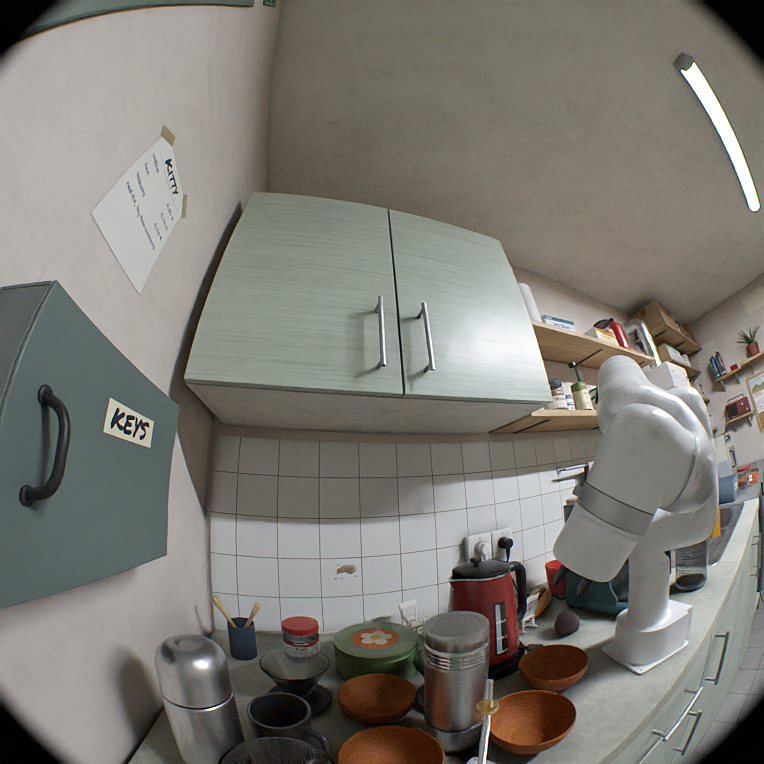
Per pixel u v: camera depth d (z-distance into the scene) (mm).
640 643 201
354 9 339
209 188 437
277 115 644
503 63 469
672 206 774
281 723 185
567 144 692
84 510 125
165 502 268
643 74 314
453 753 145
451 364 570
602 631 332
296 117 663
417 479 772
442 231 761
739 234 696
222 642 411
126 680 132
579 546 180
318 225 638
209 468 642
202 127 315
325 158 827
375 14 357
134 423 213
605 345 995
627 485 160
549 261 1299
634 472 158
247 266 537
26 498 70
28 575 54
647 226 939
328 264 592
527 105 591
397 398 531
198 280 501
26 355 80
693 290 1288
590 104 514
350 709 241
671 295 1396
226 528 588
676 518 259
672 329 1325
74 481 120
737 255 837
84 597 138
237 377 445
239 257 541
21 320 80
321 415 620
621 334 1216
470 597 400
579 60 379
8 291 80
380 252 650
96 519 138
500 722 177
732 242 775
